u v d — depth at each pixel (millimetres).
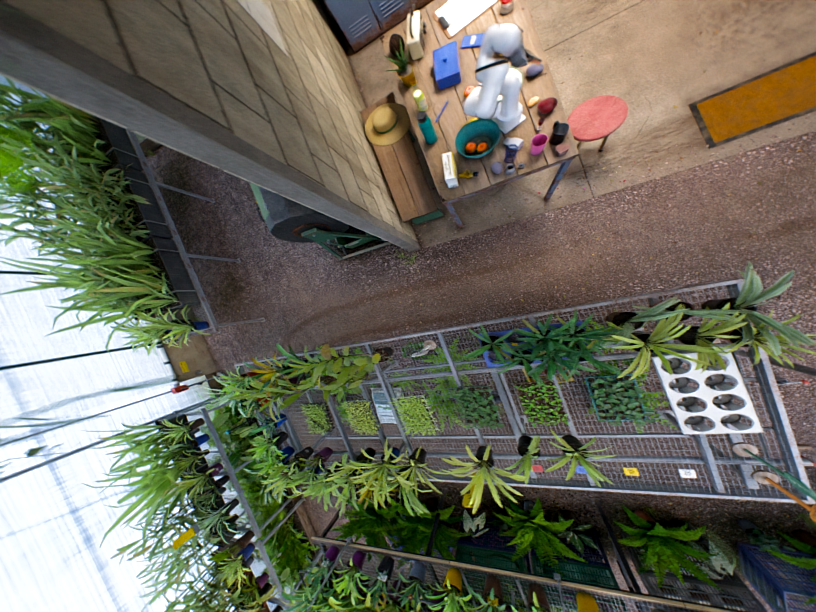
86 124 2393
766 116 1527
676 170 1710
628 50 1684
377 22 2061
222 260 3033
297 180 909
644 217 1813
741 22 1502
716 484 1299
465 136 1410
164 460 2634
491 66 926
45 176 1930
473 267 2269
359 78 2303
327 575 2056
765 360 1140
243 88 816
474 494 1411
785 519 1846
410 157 1857
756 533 1817
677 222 1758
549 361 1306
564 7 1753
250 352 3445
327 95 1497
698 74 1598
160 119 544
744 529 1863
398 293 2555
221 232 3229
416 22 1328
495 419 1539
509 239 2131
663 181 1743
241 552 2840
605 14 1691
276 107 954
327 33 1967
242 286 3274
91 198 2255
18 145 2306
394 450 1889
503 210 2103
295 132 1018
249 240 3093
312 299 2934
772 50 1482
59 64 413
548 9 1783
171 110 559
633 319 1172
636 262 1871
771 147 1551
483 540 2421
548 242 2036
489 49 908
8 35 369
